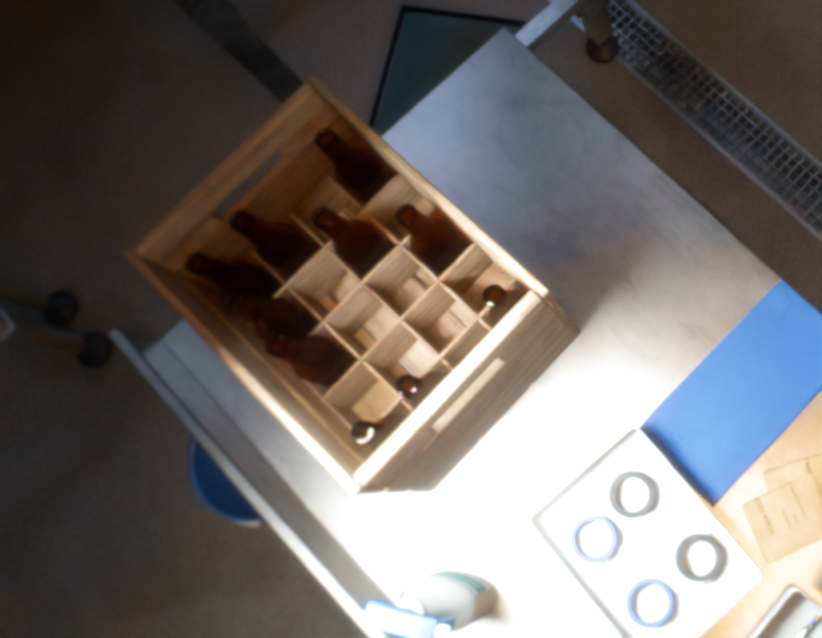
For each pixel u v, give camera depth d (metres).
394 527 1.168
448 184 1.291
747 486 1.183
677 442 1.194
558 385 1.217
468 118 1.317
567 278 1.255
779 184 2.244
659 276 1.256
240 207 1.083
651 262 1.261
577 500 1.174
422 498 1.178
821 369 1.219
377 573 1.153
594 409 1.209
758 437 1.195
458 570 1.133
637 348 1.230
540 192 1.288
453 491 1.181
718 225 1.275
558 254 1.264
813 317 1.237
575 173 1.295
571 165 1.298
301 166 1.120
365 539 1.164
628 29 2.366
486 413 1.123
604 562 1.155
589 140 1.308
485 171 1.296
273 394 0.959
